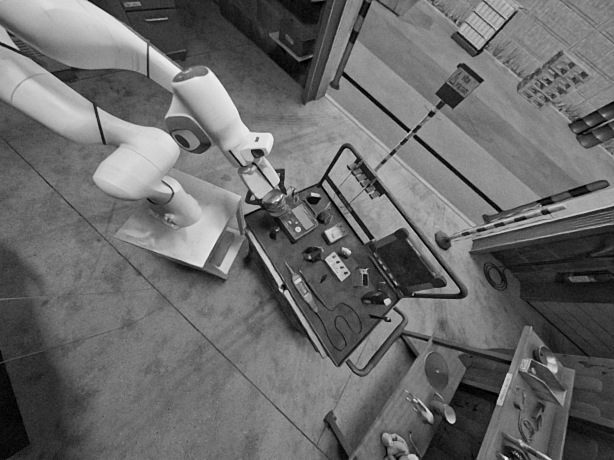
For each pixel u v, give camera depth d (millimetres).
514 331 2112
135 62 337
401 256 631
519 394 832
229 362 1245
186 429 1073
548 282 2225
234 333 1313
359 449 974
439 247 2255
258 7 2280
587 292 1903
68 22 252
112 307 1173
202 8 2616
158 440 1026
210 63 2254
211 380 1184
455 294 595
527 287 2360
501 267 2465
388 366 1547
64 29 253
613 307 1796
